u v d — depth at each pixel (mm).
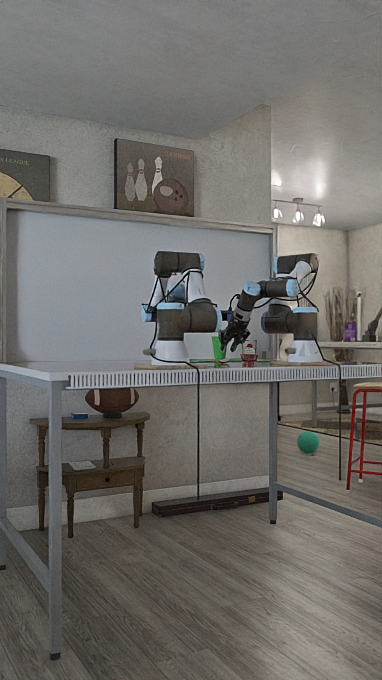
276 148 4572
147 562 2599
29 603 2196
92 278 2725
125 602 2206
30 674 1733
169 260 2177
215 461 3555
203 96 2873
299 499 3615
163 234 2884
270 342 3149
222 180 3570
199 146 3498
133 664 1787
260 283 2323
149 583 2376
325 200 6299
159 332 2060
